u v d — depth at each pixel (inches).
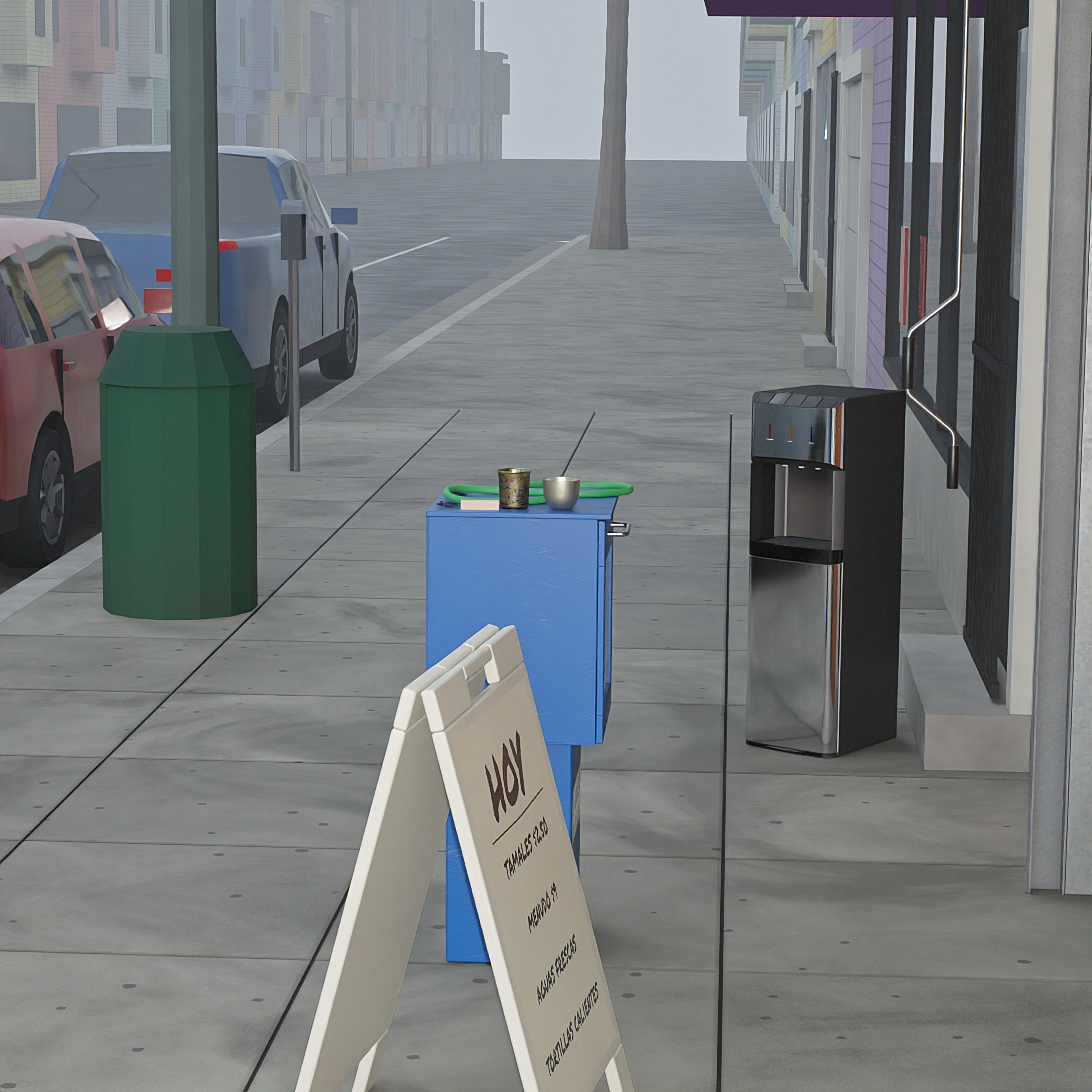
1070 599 249.28
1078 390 246.23
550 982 180.39
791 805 284.60
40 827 273.10
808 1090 199.33
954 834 273.21
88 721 322.49
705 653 368.17
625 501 521.21
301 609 399.79
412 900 191.58
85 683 344.75
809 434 302.11
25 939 235.09
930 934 238.74
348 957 174.61
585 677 223.72
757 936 237.76
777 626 307.66
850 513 303.80
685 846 267.79
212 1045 208.14
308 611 398.16
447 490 228.54
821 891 252.14
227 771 297.77
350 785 291.82
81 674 350.46
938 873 258.63
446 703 171.63
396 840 178.58
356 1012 183.43
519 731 186.95
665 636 380.49
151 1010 216.33
